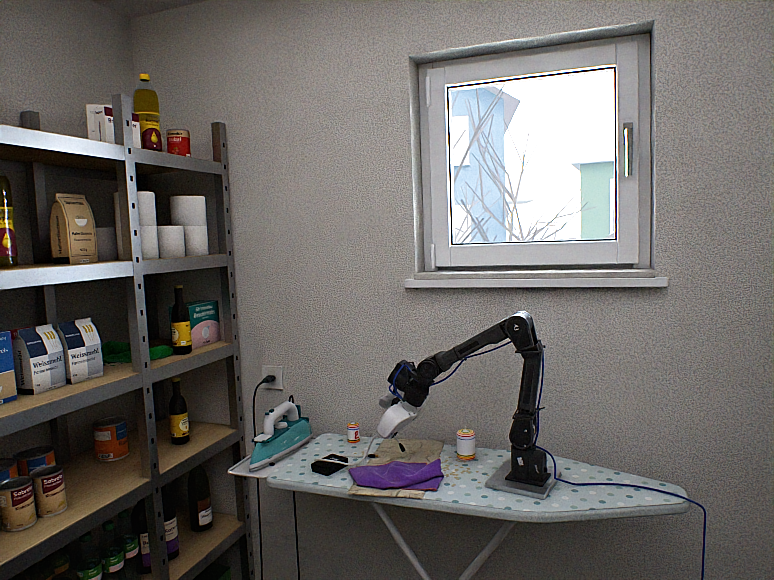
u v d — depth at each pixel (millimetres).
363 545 1932
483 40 1618
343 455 1668
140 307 1559
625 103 1578
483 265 1768
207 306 1960
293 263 1911
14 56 1615
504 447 1723
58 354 1422
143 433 1585
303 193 1871
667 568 1592
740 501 1508
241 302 2001
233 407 2000
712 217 1463
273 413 1712
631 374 1574
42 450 1534
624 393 1585
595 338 1598
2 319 1587
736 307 1465
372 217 1795
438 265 1818
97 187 1908
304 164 1858
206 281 2044
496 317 1690
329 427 1929
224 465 2104
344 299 1859
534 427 1438
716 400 1504
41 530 1312
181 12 1964
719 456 1515
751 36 1388
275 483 1520
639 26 1508
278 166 1893
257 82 1888
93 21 1884
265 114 1889
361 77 1759
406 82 1710
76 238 1474
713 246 1469
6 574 1178
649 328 1545
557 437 1664
